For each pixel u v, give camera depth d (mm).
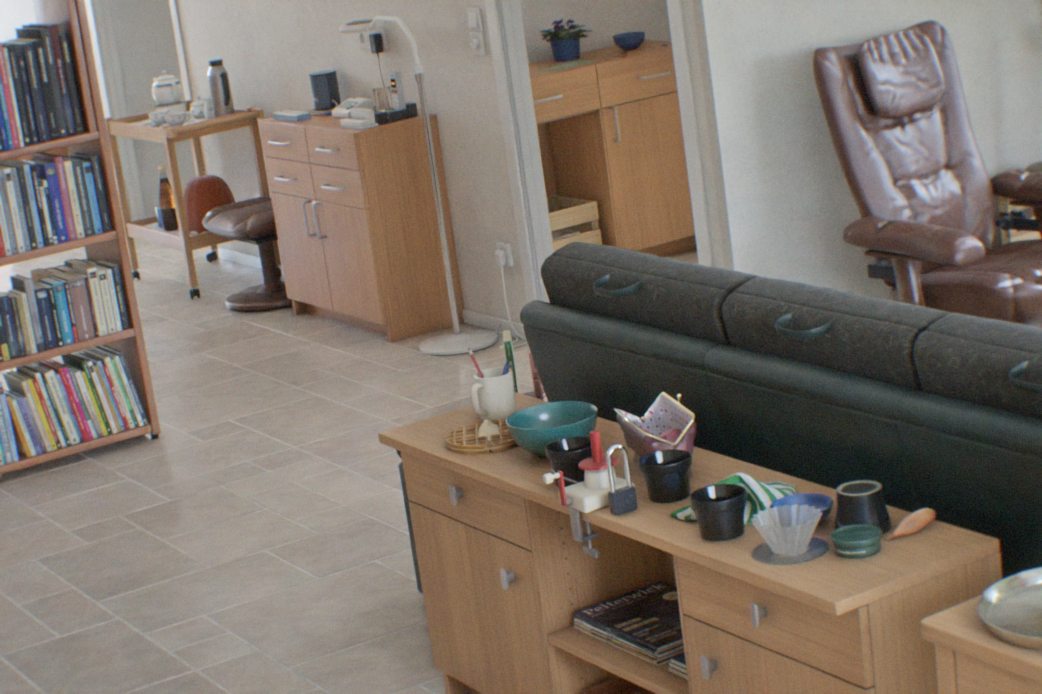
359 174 7891
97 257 7263
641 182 8609
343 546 5926
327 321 8538
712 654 3821
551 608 4333
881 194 6394
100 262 7158
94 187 7003
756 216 6660
